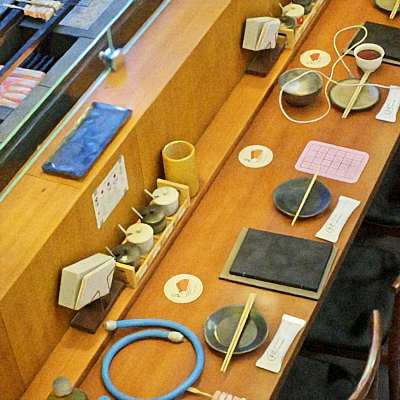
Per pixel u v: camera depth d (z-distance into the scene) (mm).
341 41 3296
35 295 2283
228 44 2980
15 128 2515
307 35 3326
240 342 2422
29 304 2267
